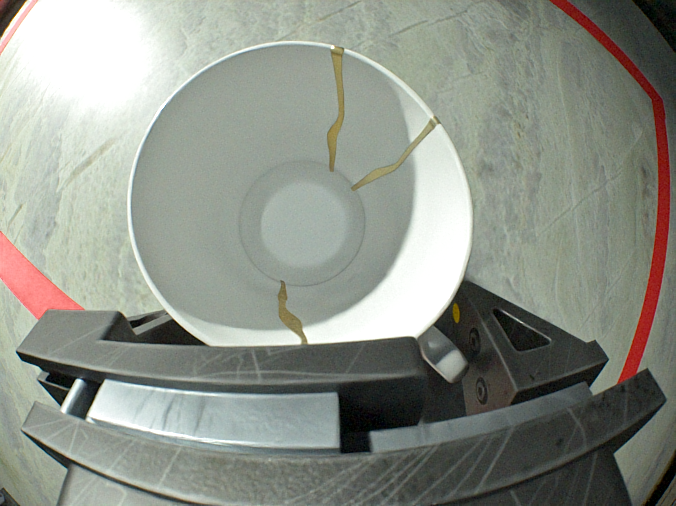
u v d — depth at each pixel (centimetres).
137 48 15.0
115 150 15.0
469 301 8.5
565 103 16.9
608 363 17.1
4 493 11.7
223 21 15.4
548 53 16.9
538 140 16.7
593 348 5.8
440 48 16.3
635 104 17.8
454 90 16.3
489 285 16.3
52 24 14.1
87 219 14.9
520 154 16.6
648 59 18.6
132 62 15.0
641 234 17.5
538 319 7.3
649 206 17.6
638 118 17.8
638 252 17.4
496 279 16.4
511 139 16.5
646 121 17.9
